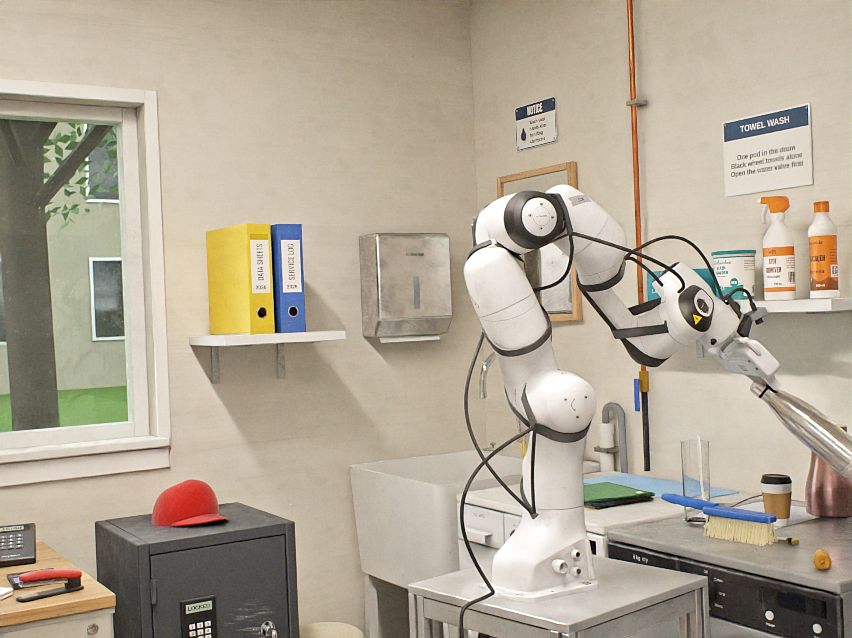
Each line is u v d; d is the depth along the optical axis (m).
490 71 3.715
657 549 2.207
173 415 3.208
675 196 2.990
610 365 3.246
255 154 3.361
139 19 3.169
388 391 3.608
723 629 2.064
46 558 2.776
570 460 1.892
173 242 3.215
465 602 1.850
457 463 3.645
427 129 3.706
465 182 3.789
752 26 2.738
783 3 2.653
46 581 2.382
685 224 2.962
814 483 2.388
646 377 3.059
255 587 2.876
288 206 3.419
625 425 3.161
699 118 2.903
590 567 1.902
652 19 3.040
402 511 3.139
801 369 2.649
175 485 2.983
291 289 3.099
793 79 2.636
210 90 3.284
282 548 2.920
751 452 2.794
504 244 1.898
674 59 2.973
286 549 2.927
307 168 3.457
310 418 3.451
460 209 3.776
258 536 2.881
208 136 3.279
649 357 2.071
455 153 3.767
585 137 3.304
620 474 3.070
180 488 2.962
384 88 3.616
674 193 2.993
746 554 2.062
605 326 3.258
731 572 2.037
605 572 1.994
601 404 3.288
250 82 3.355
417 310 3.519
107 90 3.101
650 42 3.050
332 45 3.512
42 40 3.019
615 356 3.225
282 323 3.084
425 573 3.060
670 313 2.021
